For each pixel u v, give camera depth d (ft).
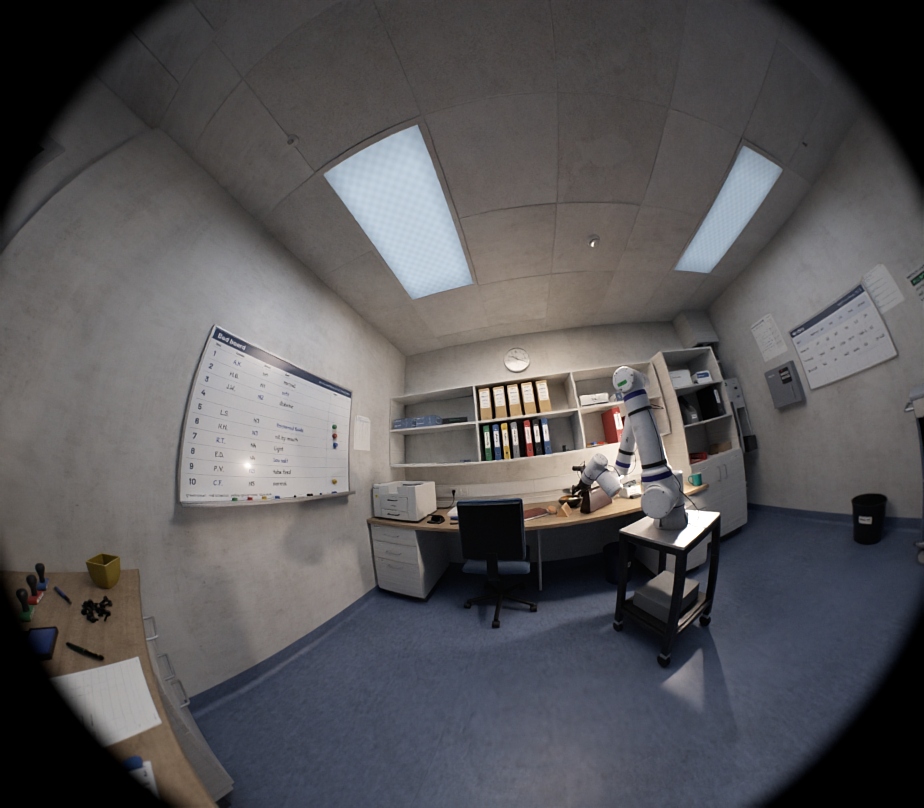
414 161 2.009
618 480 3.032
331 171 1.800
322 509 3.497
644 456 2.422
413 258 4.050
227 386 1.965
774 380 2.345
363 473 5.099
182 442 1.186
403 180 2.305
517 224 3.363
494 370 7.461
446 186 2.520
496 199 2.830
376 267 4.126
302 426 3.431
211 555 1.135
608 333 6.753
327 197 2.229
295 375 3.373
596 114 1.066
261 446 2.470
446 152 1.936
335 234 3.019
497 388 6.259
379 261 3.976
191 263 1.104
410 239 3.548
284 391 3.088
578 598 3.412
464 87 0.952
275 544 2.218
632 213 2.631
